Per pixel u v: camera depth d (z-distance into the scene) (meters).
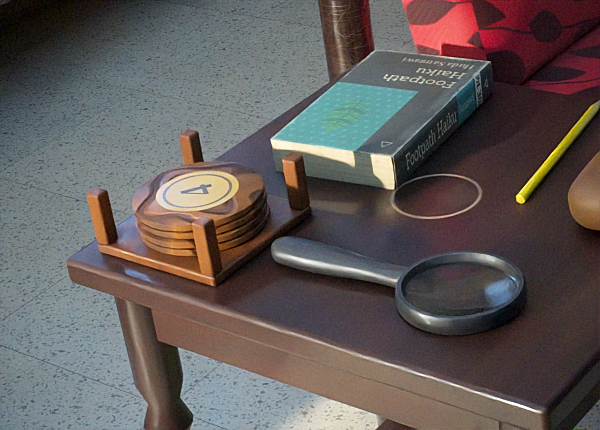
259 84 2.619
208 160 2.395
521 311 0.992
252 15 2.897
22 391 1.909
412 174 1.173
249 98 2.575
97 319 2.033
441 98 1.216
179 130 2.503
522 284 0.996
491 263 1.031
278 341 1.021
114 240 1.125
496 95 1.273
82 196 2.345
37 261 2.188
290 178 1.118
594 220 1.047
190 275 1.077
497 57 1.435
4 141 2.554
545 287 1.013
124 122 2.557
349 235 1.105
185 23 2.906
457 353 0.961
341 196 1.157
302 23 2.831
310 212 1.137
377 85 1.253
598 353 0.944
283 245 1.071
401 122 1.188
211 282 1.066
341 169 1.172
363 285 1.044
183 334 1.130
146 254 1.104
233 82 2.641
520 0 1.443
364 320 1.007
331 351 0.992
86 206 2.315
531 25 1.459
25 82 2.760
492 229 1.087
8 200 2.365
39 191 2.378
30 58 2.856
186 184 1.128
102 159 2.447
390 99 1.227
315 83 2.593
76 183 2.385
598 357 0.942
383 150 1.151
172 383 1.177
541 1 1.466
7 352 1.991
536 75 1.499
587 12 1.543
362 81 1.263
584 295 0.999
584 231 1.068
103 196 1.106
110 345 1.974
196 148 1.175
